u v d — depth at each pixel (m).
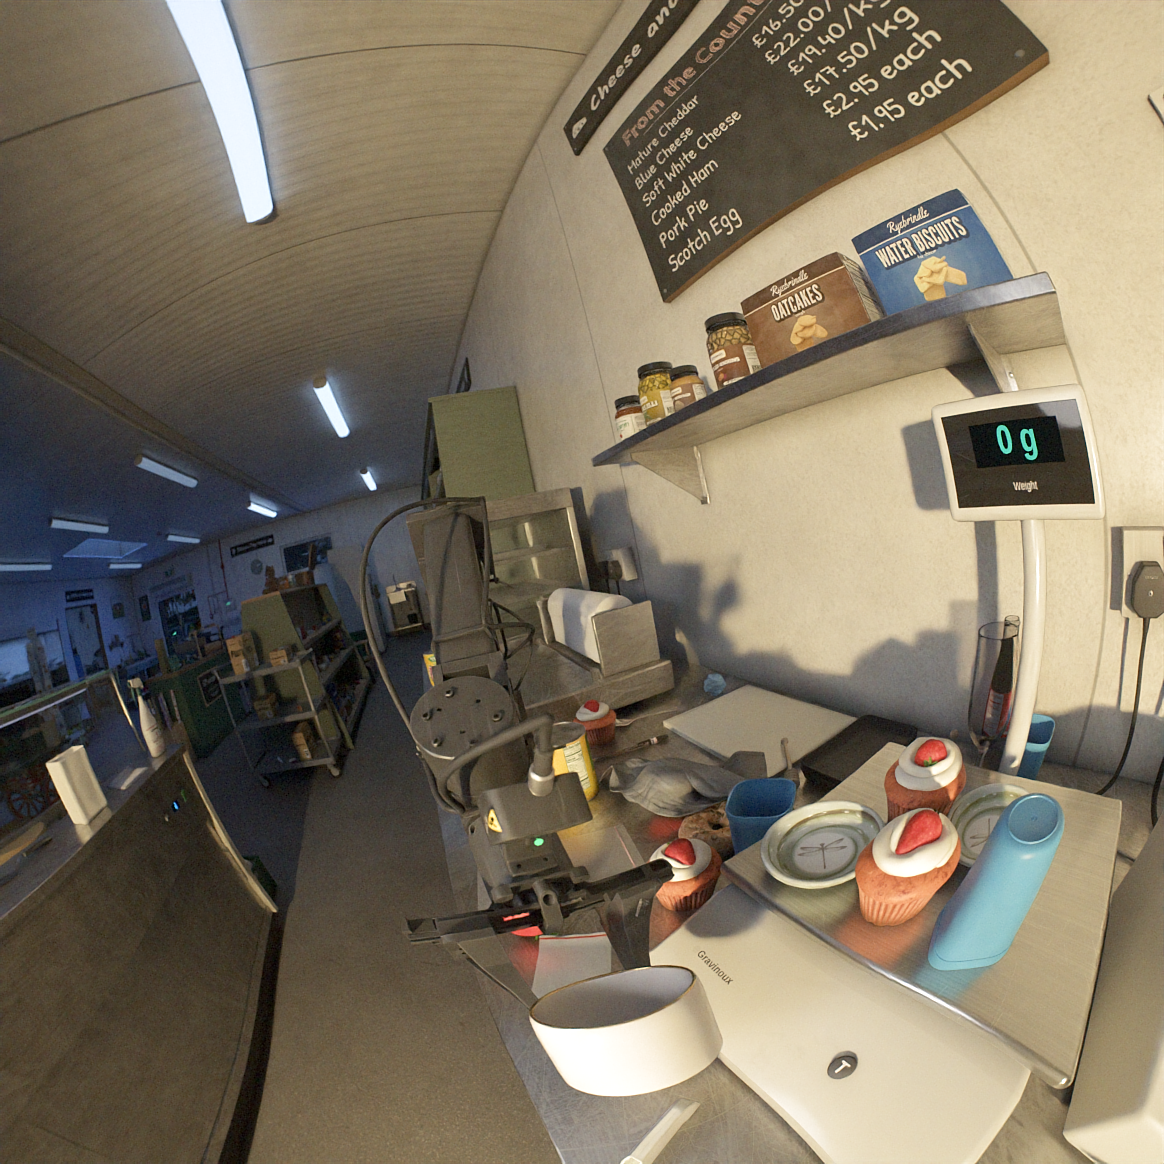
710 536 0.921
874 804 0.280
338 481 6.460
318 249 1.347
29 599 1.775
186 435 2.442
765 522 0.757
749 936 0.215
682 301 0.776
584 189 0.929
